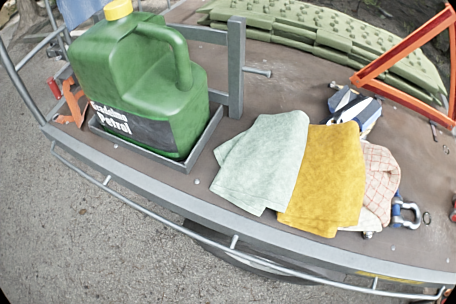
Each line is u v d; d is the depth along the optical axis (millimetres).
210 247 731
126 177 464
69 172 1179
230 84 469
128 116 407
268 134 458
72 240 953
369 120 482
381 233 381
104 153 500
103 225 1013
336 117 517
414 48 413
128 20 316
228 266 923
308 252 375
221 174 448
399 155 484
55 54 1030
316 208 377
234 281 884
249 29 732
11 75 385
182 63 348
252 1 780
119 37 303
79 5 498
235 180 430
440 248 333
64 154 1251
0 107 1615
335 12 731
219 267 920
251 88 607
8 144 1314
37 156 1244
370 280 827
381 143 505
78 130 542
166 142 432
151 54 391
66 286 804
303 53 710
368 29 703
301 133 426
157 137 426
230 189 432
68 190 1113
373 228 366
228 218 417
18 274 776
